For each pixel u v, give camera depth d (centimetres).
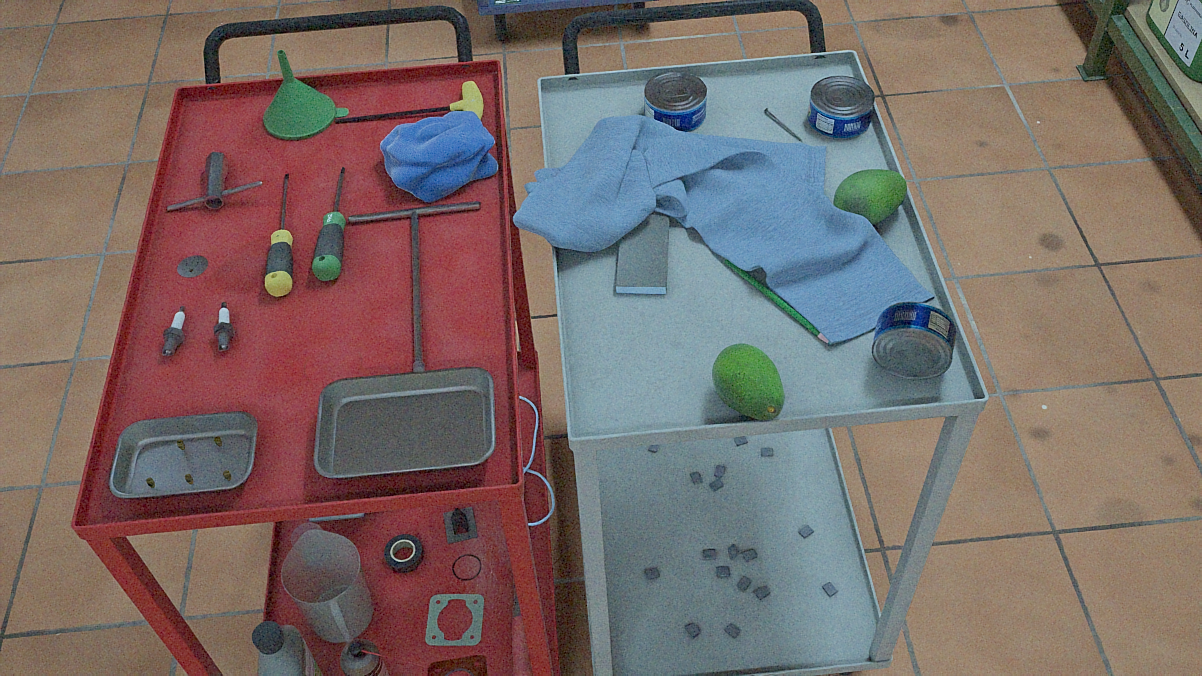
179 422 124.0
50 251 255.9
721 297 135.1
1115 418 215.7
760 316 133.0
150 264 142.4
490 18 306.4
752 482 195.1
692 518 191.1
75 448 220.8
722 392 121.0
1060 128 268.9
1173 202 251.8
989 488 207.0
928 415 122.5
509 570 186.2
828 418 121.3
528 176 265.6
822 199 141.3
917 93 279.5
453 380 126.3
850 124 150.4
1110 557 197.2
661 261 137.5
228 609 197.5
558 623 193.4
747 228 141.1
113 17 313.7
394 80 163.9
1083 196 254.1
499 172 150.8
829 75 161.1
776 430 122.2
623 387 127.2
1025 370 223.8
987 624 190.2
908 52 289.8
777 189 145.0
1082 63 284.2
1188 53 245.5
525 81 288.4
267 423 125.9
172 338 132.3
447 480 120.2
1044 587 194.1
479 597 183.2
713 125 155.2
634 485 195.7
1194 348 225.6
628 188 142.9
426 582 185.4
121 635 195.2
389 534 191.4
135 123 283.8
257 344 133.3
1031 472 209.0
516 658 173.4
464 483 119.9
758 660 174.7
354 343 132.8
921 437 214.6
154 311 137.3
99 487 121.4
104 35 308.5
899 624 162.7
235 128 158.8
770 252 138.8
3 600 200.3
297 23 162.9
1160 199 252.5
